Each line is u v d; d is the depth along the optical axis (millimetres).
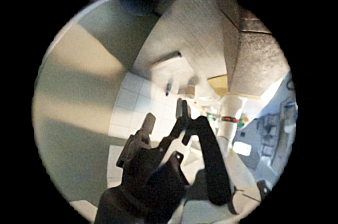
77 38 134
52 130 122
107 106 326
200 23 80
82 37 152
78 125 231
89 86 256
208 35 101
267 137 1093
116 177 159
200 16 65
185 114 74
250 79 61
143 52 212
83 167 221
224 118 372
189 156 481
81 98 236
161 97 516
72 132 207
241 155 2299
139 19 322
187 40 135
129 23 293
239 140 2663
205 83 307
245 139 2405
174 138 54
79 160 213
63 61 127
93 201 185
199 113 847
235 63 57
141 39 376
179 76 322
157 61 252
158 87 495
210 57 163
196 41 130
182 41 143
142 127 107
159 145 54
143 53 217
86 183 205
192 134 64
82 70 216
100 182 269
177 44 157
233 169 219
